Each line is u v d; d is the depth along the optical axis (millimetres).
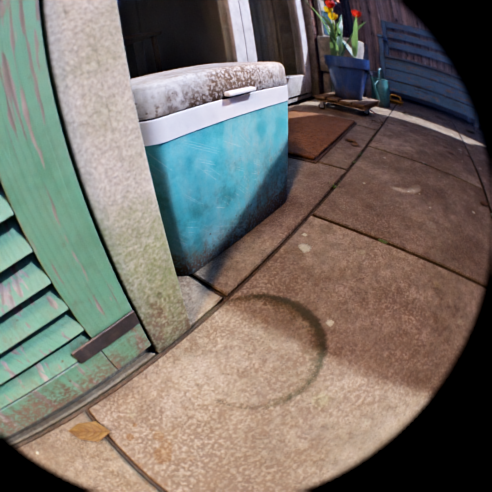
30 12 119
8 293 184
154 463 215
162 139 356
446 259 384
